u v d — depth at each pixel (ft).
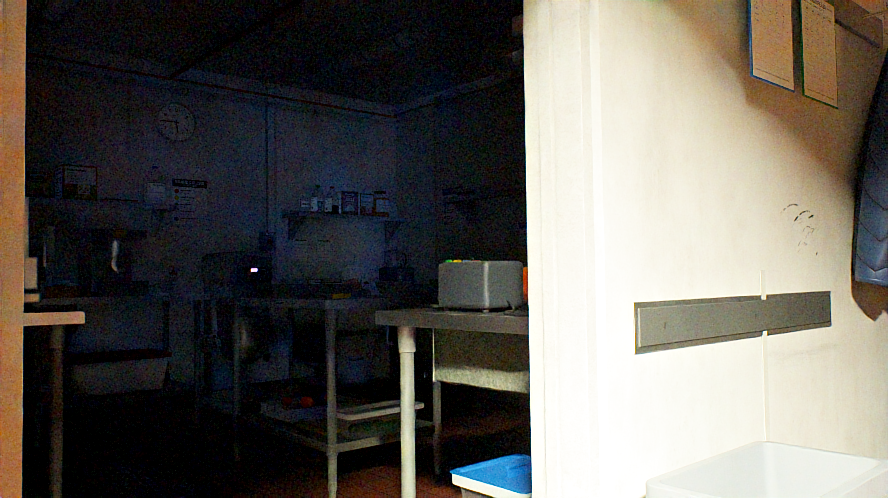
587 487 4.181
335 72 18.530
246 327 17.261
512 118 19.268
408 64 18.723
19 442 2.658
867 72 7.535
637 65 4.667
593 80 4.430
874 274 6.481
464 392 16.884
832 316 6.652
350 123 22.038
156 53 17.502
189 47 17.091
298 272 20.638
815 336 6.378
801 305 6.148
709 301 5.137
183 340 18.352
